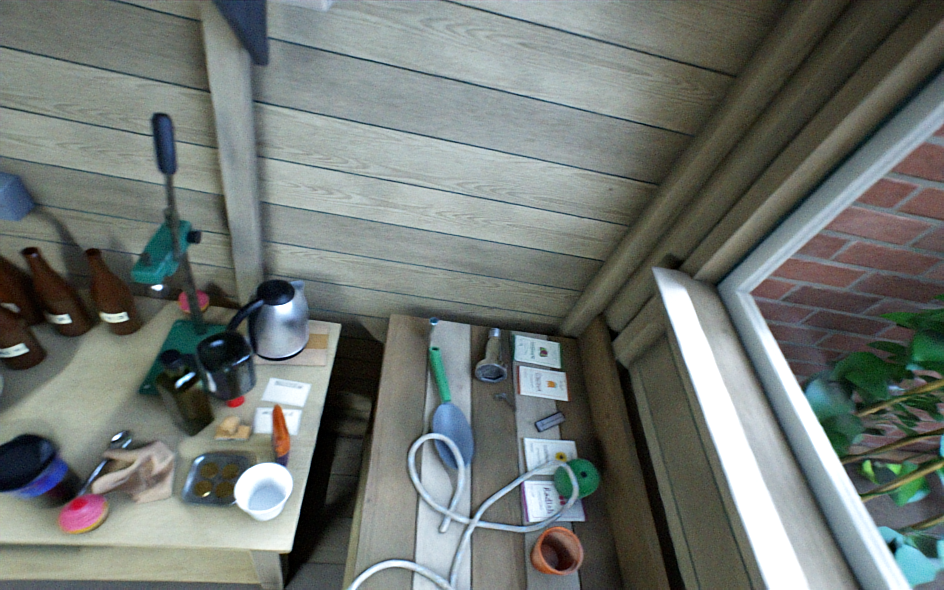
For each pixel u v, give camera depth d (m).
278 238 1.102
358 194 1.006
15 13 0.738
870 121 0.661
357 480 1.714
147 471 0.926
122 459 0.925
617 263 1.102
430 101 0.848
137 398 1.017
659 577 0.817
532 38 0.766
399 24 0.749
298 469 1.000
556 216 1.054
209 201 1.018
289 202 1.021
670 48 0.778
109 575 1.264
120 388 1.022
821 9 0.692
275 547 0.897
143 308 1.160
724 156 0.880
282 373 1.135
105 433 0.957
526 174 0.968
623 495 0.956
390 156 0.935
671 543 0.903
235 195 0.946
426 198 1.015
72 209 1.037
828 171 0.725
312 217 1.053
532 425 1.091
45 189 0.992
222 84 0.773
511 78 0.816
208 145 0.913
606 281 1.148
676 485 0.920
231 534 0.894
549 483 1.005
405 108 0.858
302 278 1.208
